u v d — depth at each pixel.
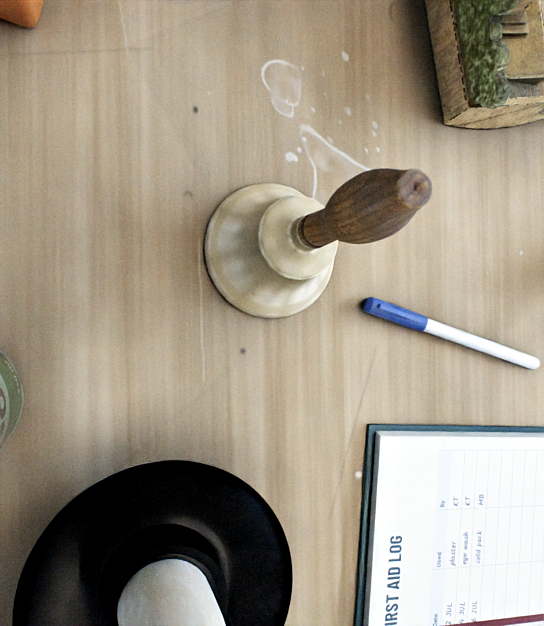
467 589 0.340
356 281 0.329
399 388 0.338
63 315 0.277
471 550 0.341
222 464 0.302
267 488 0.311
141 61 0.290
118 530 0.257
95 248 0.282
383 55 0.336
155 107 0.293
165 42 0.295
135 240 0.289
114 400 0.285
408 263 0.340
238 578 0.275
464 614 0.339
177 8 0.297
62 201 0.278
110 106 0.285
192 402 0.298
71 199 0.279
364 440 0.330
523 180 0.369
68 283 0.278
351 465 0.327
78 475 0.279
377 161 0.334
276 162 0.314
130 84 0.289
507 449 0.351
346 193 0.181
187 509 0.267
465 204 0.354
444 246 0.349
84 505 0.246
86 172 0.281
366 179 0.173
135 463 0.288
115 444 0.285
